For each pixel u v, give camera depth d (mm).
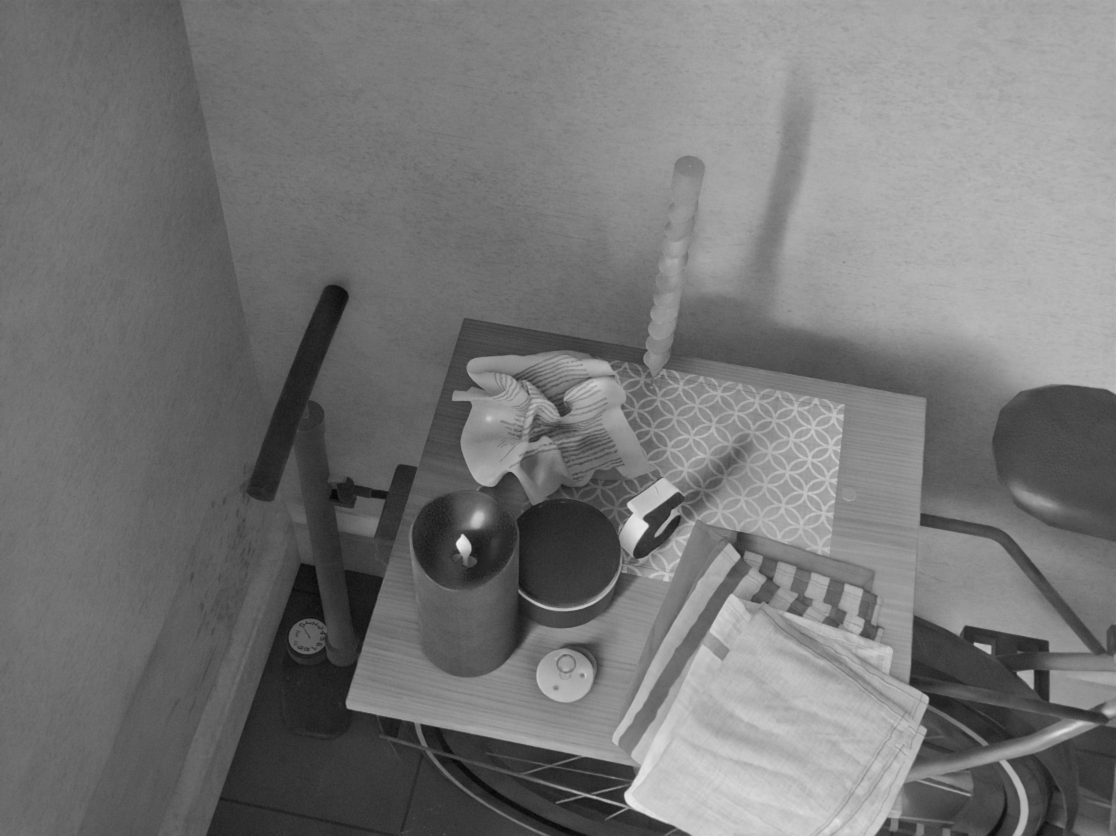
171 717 1591
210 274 1438
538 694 1081
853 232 1292
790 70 1159
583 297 1438
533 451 1158
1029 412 974
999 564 1679
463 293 1470
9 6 943
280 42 1243
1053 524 945
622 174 1290
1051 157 1179
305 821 1778
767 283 1368
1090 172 1183
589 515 1103
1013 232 1254
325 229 1431
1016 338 1362
